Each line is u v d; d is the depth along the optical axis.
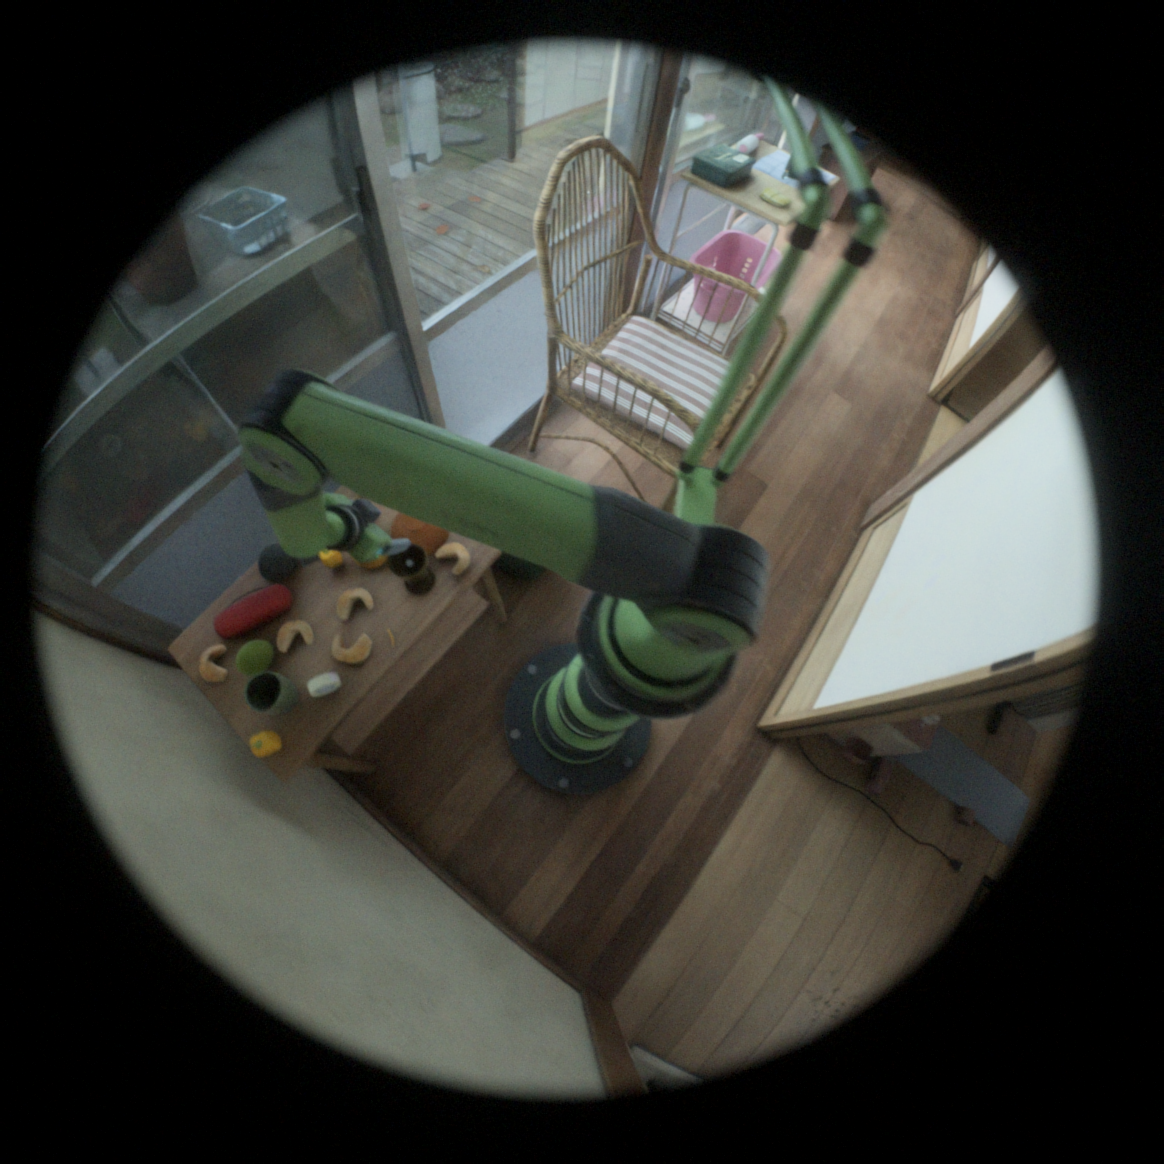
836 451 1.812
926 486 1.339
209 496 0.857
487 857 1.188
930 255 2.577
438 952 0.760
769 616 1.512
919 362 2.094
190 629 0.859
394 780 1.247
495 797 1.250
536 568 1.394
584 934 1.128
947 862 1.226
